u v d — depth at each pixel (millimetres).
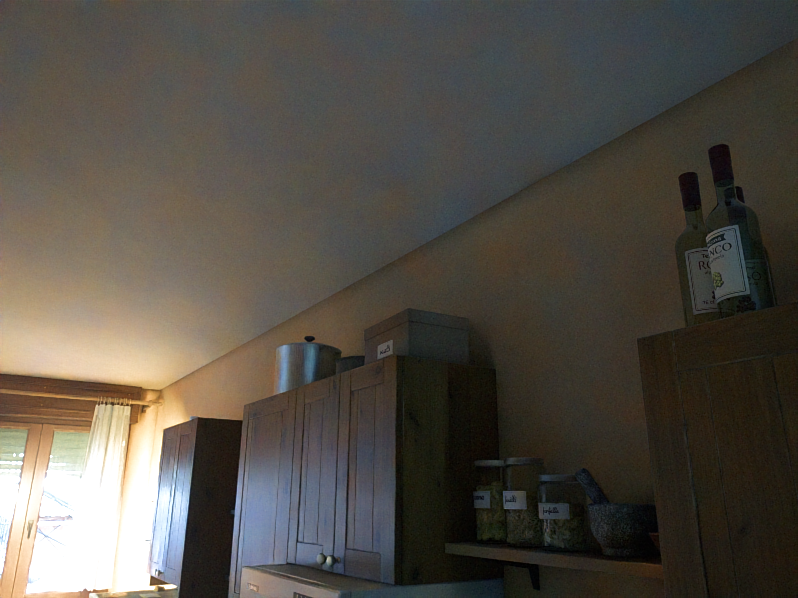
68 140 1550
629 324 1391
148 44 1218
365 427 1634
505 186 1759
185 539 2677
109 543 4681
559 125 1470
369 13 1135
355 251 2232
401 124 1472
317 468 1823
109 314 3032
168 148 1581
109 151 1598
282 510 1969
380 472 1536
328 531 1698
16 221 2011
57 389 4682
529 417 1597
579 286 1533
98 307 2921
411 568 1435
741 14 1130
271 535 2011
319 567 1705
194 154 1608
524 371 1641
